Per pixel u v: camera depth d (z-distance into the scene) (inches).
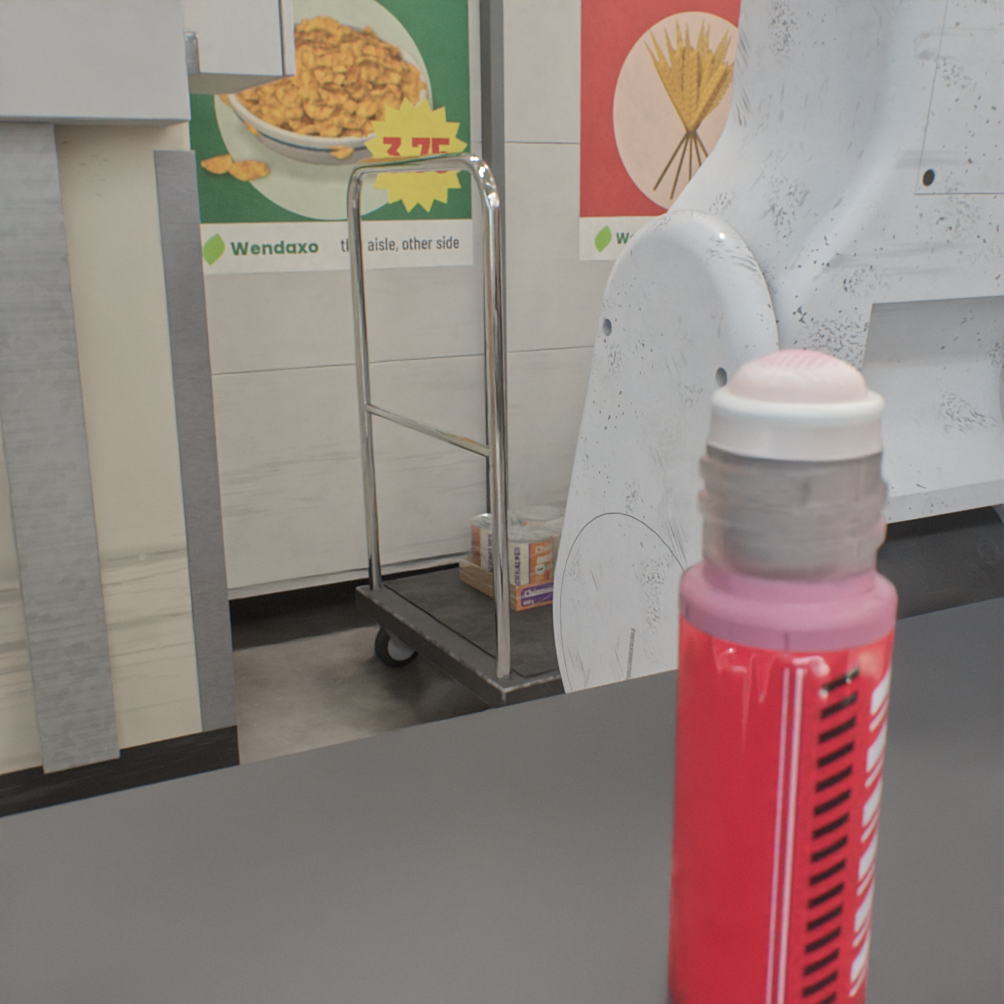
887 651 6.57
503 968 8.10
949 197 16.52
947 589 19.26
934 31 15.39
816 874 6.64
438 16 86.94
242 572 89.59
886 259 16.38
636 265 17.95
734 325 16.00
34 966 8.15
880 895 8.92
